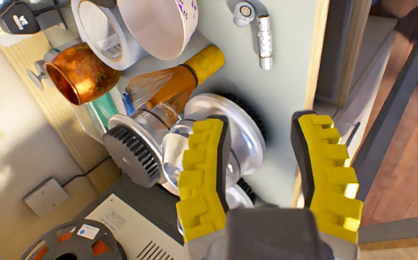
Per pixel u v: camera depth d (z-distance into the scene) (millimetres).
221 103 332
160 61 412
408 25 972
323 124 145
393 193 1449
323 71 641
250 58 306
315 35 253
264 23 255
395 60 1064
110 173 910
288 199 425
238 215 71
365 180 568
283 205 444
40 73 493
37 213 758
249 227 68
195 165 135
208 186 123
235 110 325
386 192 1473
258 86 323
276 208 72
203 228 108
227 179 326
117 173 934
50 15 498
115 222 672
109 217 684
